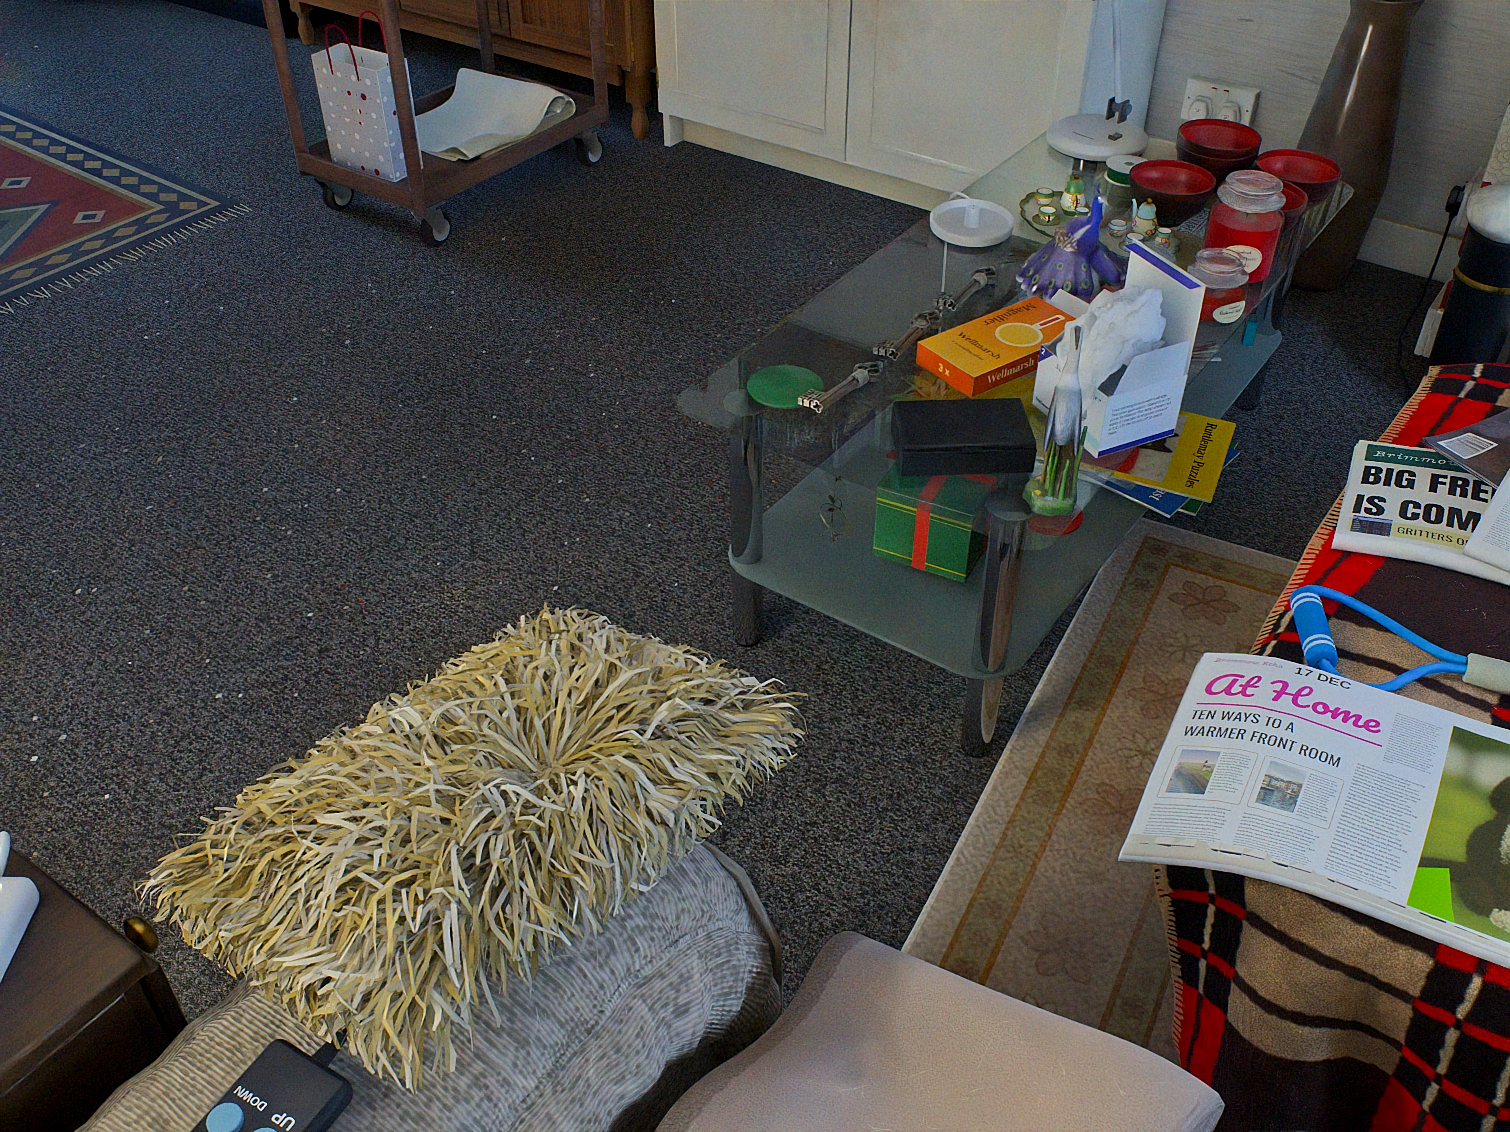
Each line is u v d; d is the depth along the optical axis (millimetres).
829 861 1632
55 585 2024
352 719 1812
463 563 2063
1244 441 2312
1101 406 1540
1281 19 2681
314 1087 756
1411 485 1391
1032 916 1562
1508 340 2420
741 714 949
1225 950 1144
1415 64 2582
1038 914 1564
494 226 2943
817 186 3097
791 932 1554
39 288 2732
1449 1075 1046
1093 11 2490
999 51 2634
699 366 2498
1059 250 1857
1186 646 1910
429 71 3671
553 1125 801
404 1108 774
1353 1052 1114
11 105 3505
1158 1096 812
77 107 3490
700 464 2260
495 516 2152
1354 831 1042
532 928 781
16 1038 782
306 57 3761
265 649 1917
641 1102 856
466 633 1942
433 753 862
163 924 1561
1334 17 2622
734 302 2682
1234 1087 1167
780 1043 897
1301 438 2319
